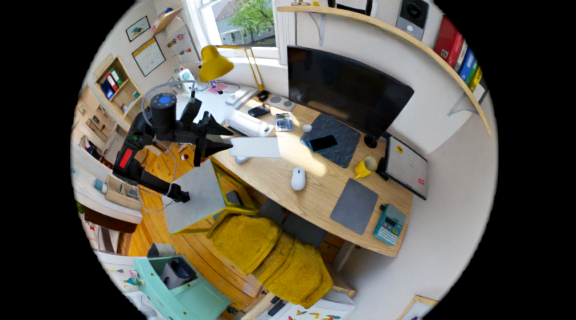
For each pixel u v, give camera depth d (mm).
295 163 608
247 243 306
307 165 600
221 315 494
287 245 407
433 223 237
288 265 273
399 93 279
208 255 933
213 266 872
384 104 350
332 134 677
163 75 1090
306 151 636
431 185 358
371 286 320
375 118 421
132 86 686
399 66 300
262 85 798
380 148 621
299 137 679
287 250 364
